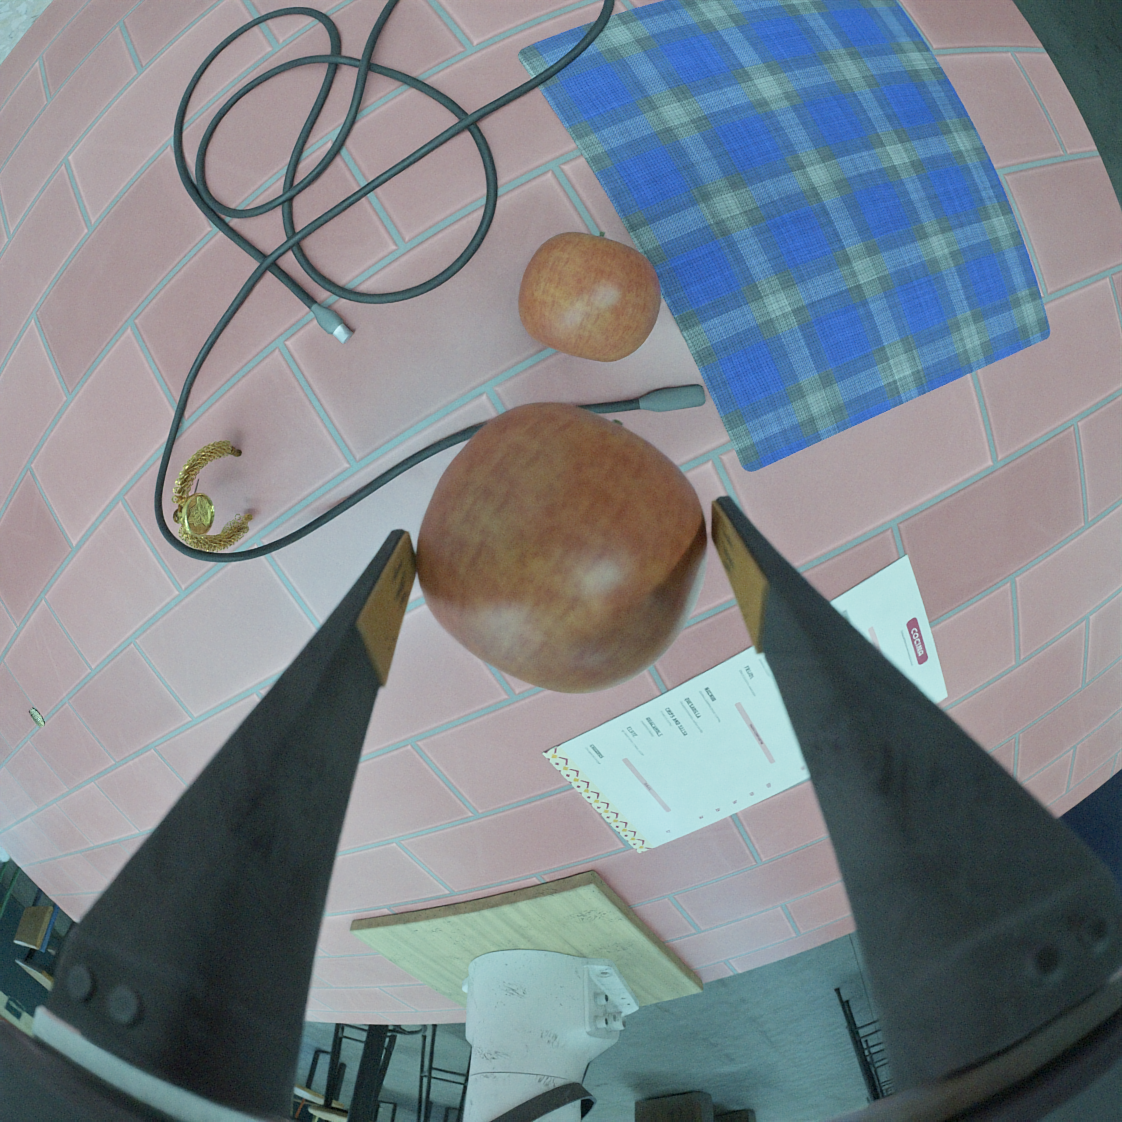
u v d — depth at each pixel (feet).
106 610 1.222
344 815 0.257
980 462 0.974
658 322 0.916
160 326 0.919
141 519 1.105
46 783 1.651
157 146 0.737
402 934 1.648
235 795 0.192
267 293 0.901
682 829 1.413
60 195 0.747
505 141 0.785
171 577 1.166
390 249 0.872
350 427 1.012
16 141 0.630
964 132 0.671
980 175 0.709
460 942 1.642
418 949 1.691
